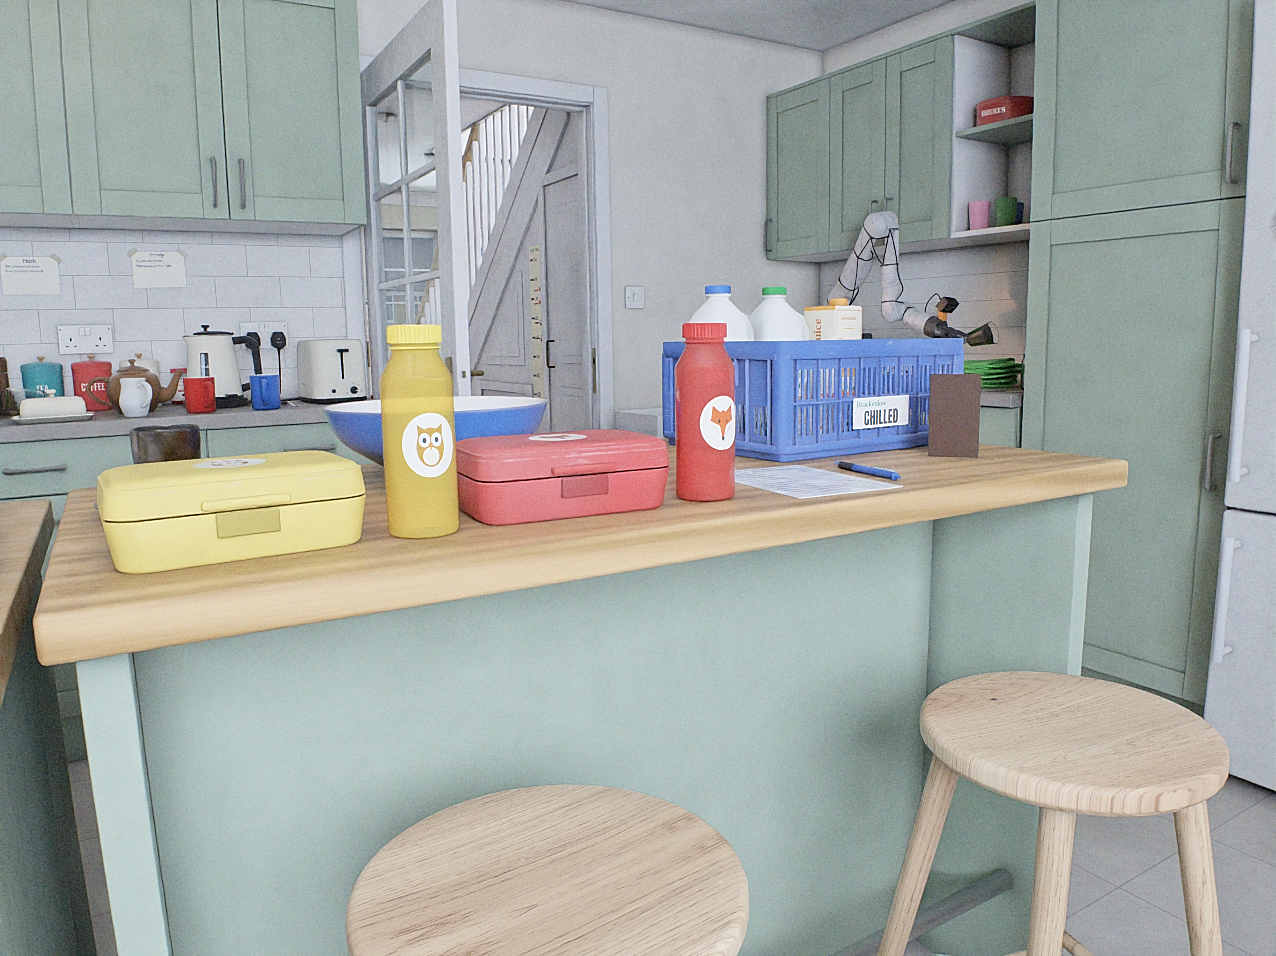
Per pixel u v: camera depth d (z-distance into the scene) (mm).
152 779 913
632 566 830
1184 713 1014
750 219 3869
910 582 1470
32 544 857
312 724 993
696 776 1287
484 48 3179
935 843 1090
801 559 1339
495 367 5237
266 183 2584
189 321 2797
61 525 896
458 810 839
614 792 869
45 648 594
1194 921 955
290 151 2606
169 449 917
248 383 2647
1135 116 2230
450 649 1068
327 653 993
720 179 3765
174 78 2425
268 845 983
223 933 968
